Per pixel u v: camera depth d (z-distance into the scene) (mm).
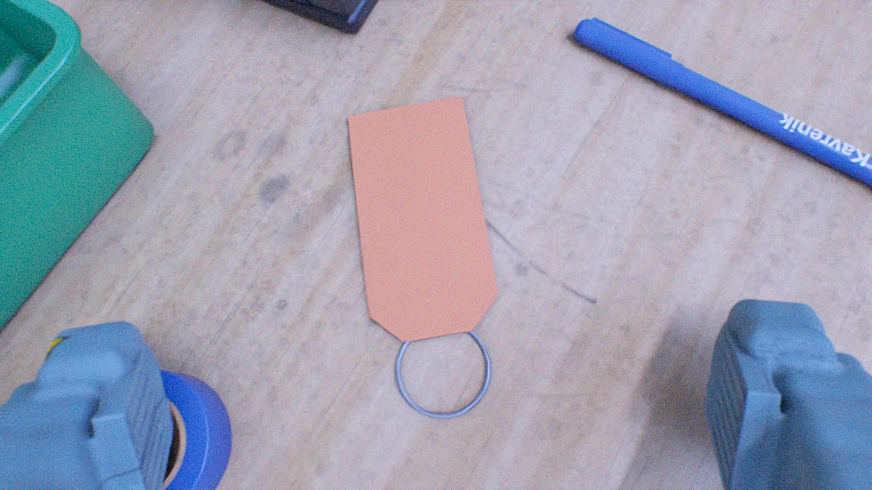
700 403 210
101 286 248
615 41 248
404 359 226
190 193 257
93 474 153
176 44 283
